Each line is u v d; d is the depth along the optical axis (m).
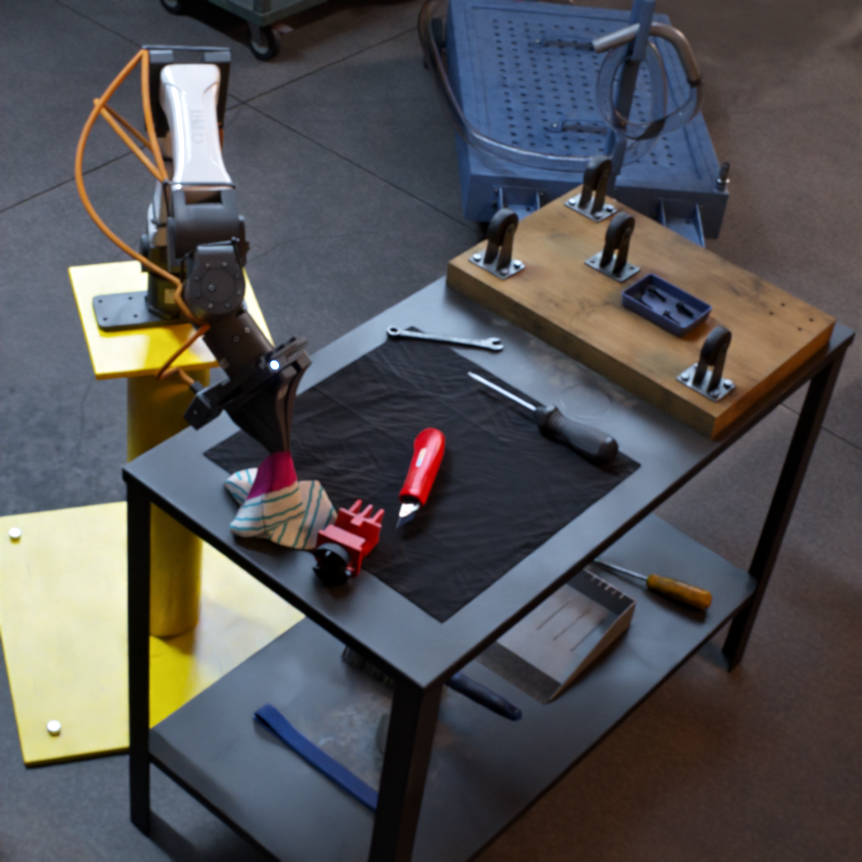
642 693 2.365
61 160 3.589
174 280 1.737
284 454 1.794
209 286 1.678
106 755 2.402
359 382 2.058
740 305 2.212
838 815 2.458
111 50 3.985
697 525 2.918
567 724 2.307
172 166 2.003
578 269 2.233
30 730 2.404
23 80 3.836
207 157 1.795
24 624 2.558
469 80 3.668
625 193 3.412
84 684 2.481
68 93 3.810
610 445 1.968
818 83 4.258
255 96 3.883
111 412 2.978
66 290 3.237
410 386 2.061
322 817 2.144
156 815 2.332
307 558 1.819
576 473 1.972
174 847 2.294
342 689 2.313
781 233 3.677
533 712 2.318
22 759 2.378
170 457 1.918
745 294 2.233
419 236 3.508
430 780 2.209
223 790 2.159
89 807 2.329
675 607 2.503
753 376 2.096
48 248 3.337
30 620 2.565
